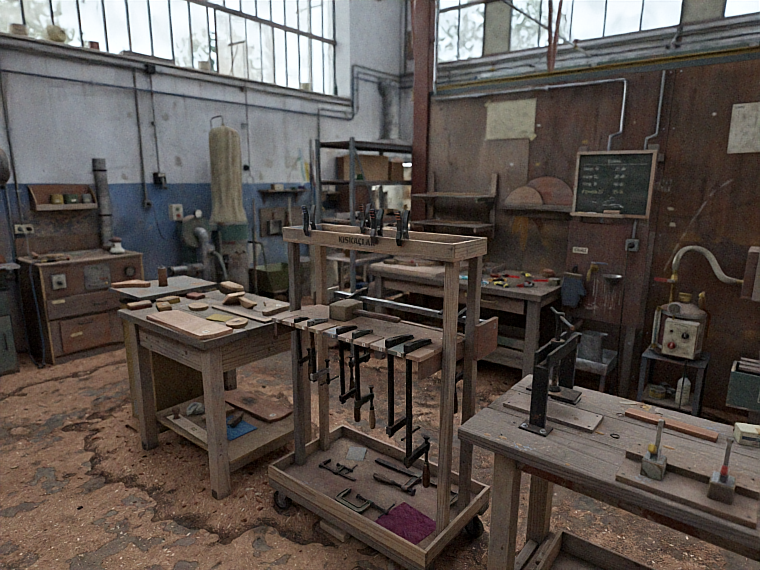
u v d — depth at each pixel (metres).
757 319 3.203
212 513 2.361
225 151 5.347
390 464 2.437
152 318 2.494
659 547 2.169
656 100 3.353
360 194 7.055
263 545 2.165
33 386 3.782
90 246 4.777
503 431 1.558
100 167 4.647
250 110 6.013
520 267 4.160
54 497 2.478
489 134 4.134
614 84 3.495
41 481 2.607
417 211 4.680
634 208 3.233
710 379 3.424
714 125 3.176
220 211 5.468
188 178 5.510
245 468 2.705
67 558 2.084
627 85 3.414
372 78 7.639
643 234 3.222
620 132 3.458
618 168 3.253
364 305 2.460
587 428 1.551
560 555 1.853
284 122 6.439
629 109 3.462
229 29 5.894
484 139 4.172
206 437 2.660
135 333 2.720
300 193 6.822
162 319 2.466
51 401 3.532
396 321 1.999
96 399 3.569
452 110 4.313
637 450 1.420
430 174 4.522
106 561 2.069
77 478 2.632
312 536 2.217
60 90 4.439
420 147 4.543
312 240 2.096
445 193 4.162
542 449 1.455
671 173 3.368
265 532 2.244
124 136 4.920
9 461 2.788
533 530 1.961
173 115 5.277
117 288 3.056
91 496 2.488
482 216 4.301
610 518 2.352
